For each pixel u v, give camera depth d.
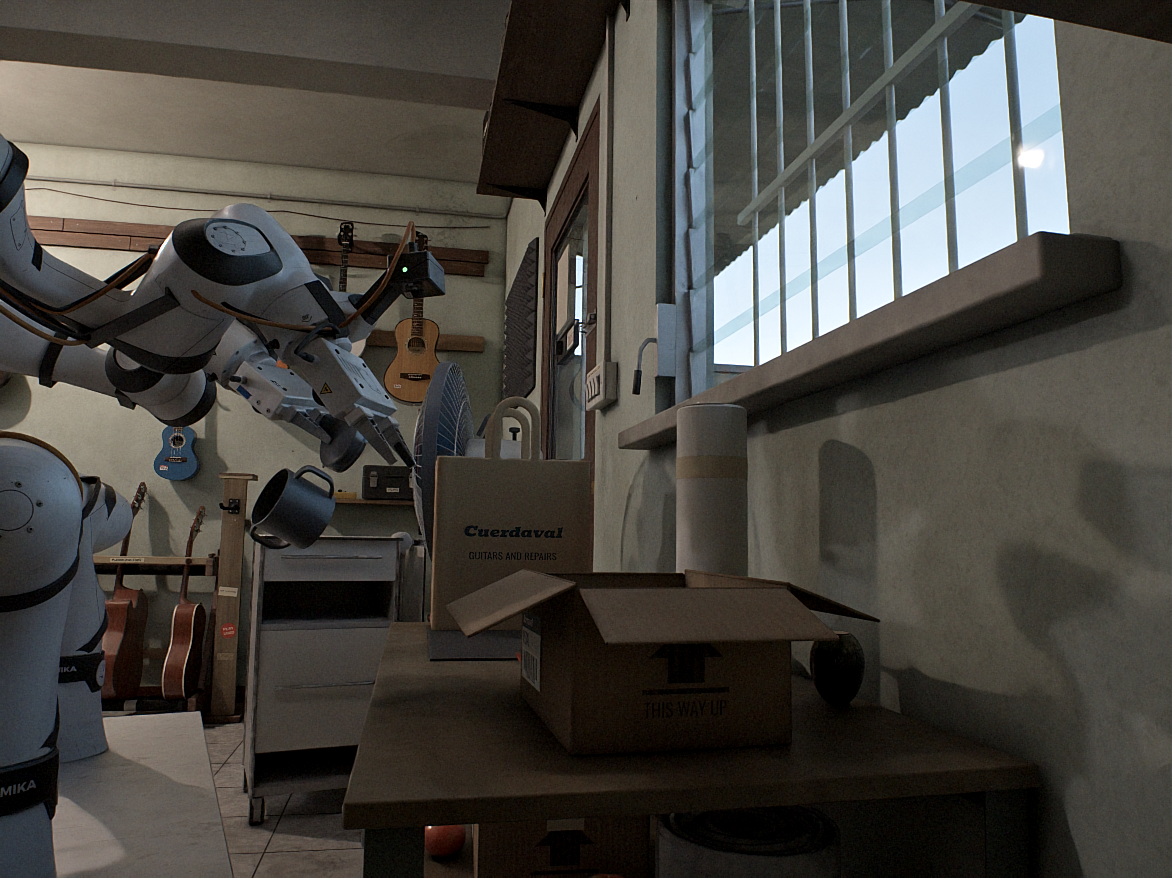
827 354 0.756
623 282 1.805
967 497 0.645
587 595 0.556
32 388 3.924
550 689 0.625
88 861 0.751
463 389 1.672
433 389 1.514
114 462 3.966
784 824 0.656
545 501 1.275
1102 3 0.375
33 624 0.598
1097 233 0.525
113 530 1.184
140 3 2.479
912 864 0.691
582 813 0.476
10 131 3.915
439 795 0.466
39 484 0.558
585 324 2.117
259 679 2.418
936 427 0.688
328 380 0.823
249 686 2.659
